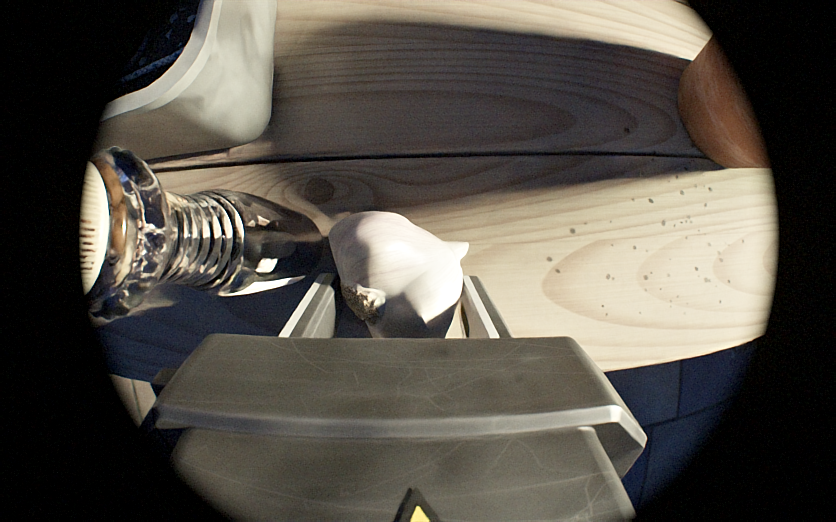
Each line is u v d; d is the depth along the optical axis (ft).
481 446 0.165
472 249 0.540
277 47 0.549
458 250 0.491
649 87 0.575
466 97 0.557
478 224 0.543
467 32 0.565
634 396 3.351
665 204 0.560
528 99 0.561
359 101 0.548
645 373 3.372
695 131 0.541
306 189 0.535
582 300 0.542
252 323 0.517
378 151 0.546
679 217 0.560
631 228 0.554
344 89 0.549
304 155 0.541
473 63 0.561
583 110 0.564
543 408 0.181
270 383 0.186
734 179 0.572
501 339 0.240
